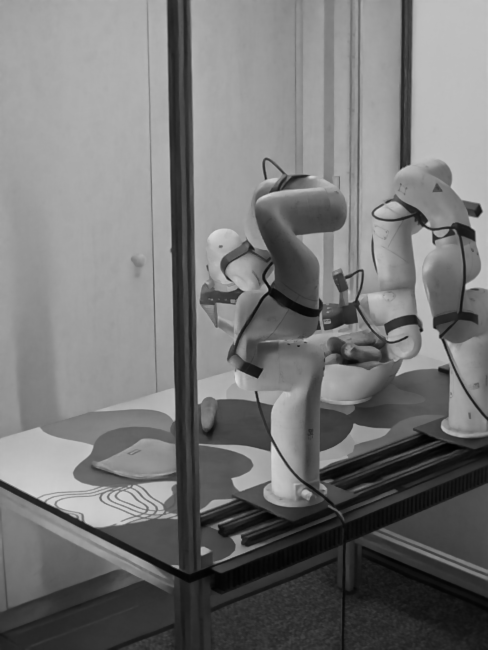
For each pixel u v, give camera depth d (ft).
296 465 9.764
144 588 14.329
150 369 13.876
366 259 14.321
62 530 10.103
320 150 14.396
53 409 13.234
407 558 13.398
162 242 13.661
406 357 11.100
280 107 14.268
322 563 14.761
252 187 14.243
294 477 9.789
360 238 13.311
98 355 13.443
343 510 9.951
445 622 13.544
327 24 14.062
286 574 14.588
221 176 13.962
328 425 11.462
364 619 13.634
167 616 13.781
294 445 9.727
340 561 14.068
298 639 13.297
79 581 13.831
